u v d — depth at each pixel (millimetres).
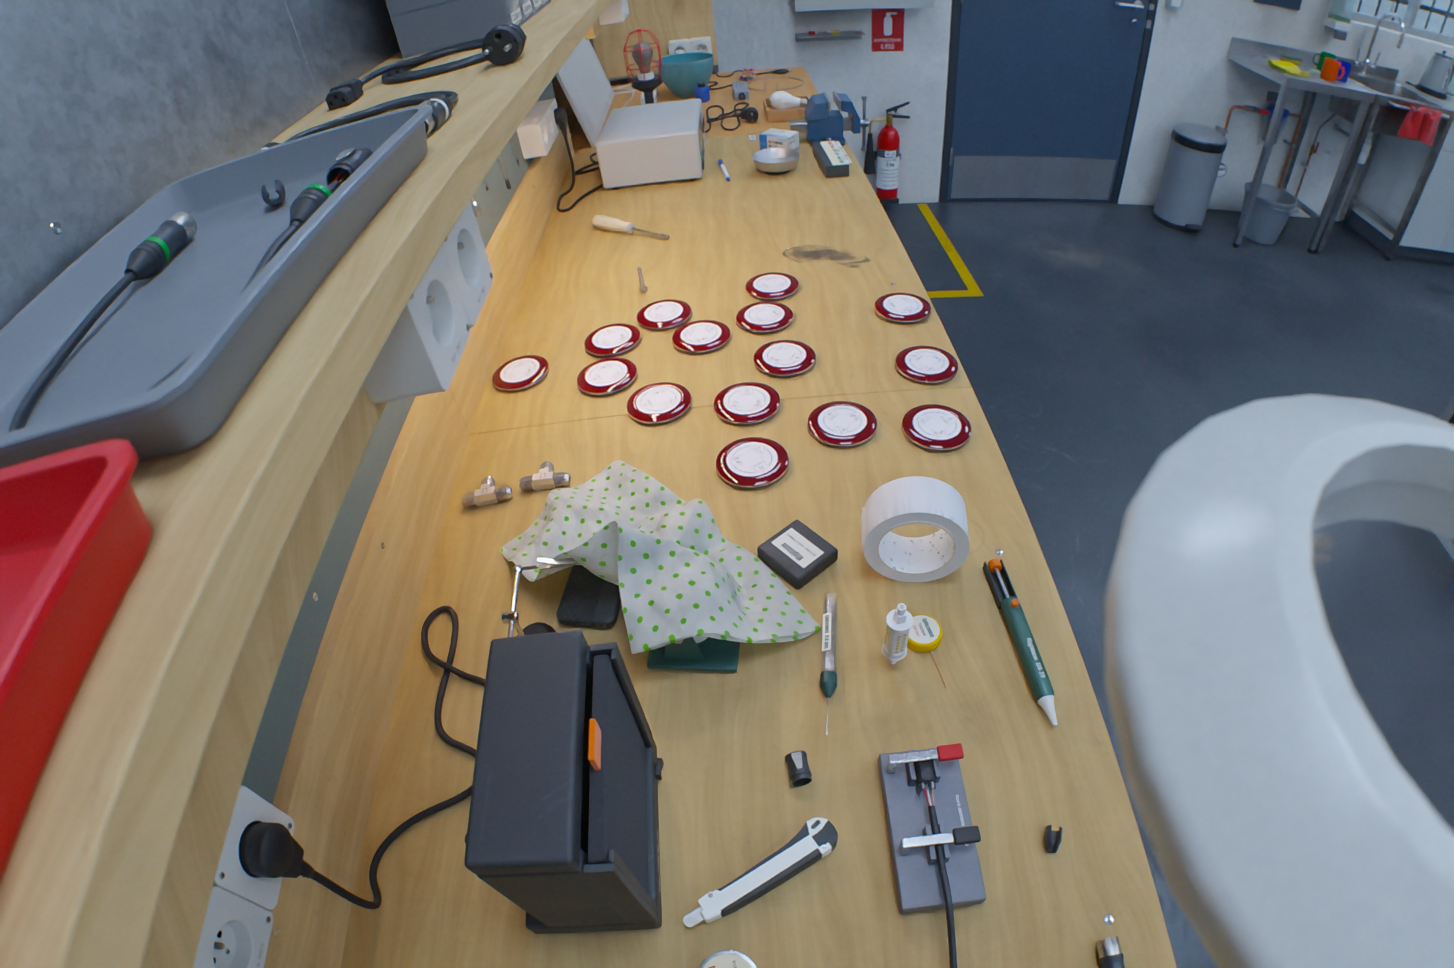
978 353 2492
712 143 1680
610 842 441
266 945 418
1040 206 3302
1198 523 135
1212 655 115
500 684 479
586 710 563
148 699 151
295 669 572
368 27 685
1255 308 2633
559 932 547
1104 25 2603
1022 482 2067
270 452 210
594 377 1017
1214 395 2271
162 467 213
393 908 574
